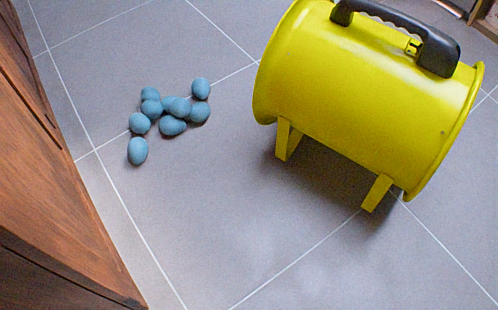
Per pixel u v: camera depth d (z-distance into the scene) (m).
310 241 0.834
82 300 0.439
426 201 0.883
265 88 0.748
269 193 0.907
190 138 1.005
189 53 1.206
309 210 0.879
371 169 0.738
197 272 0.795
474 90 0.558
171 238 0.841
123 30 1.295
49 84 1.145
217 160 0.963
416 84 0.605
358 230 0.846
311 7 0.709
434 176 0.925
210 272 0.795
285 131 0.815
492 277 0.758
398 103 0.614
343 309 0.741
